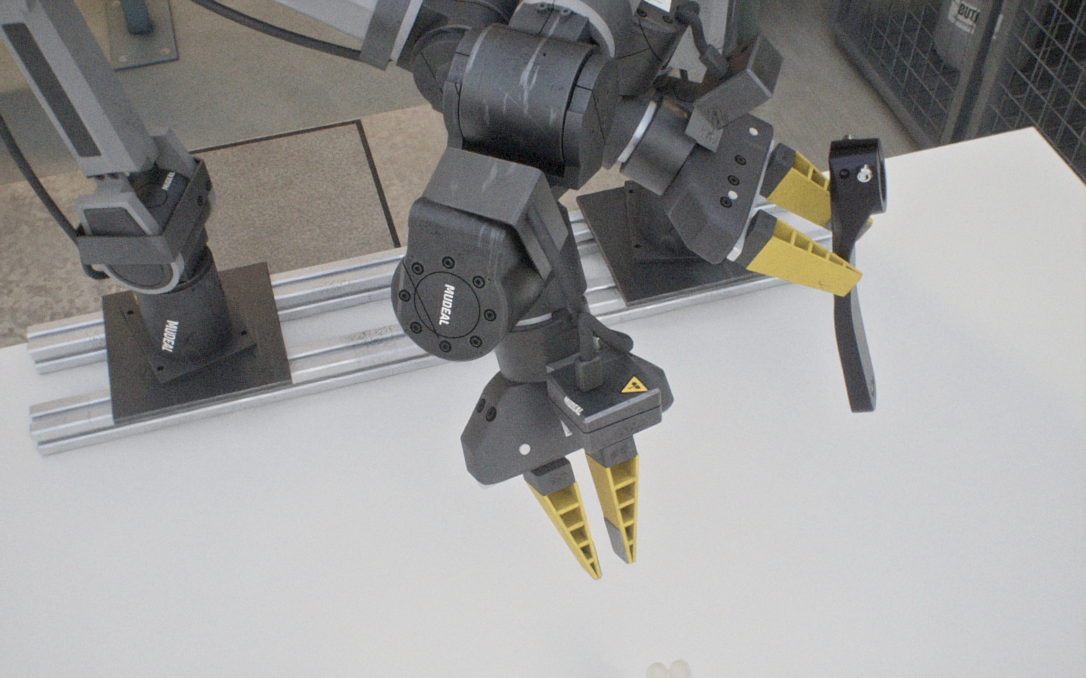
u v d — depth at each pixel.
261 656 0.856
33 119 2.593
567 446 0.661
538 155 0.593
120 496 0.944
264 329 1.008
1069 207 1.149
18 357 1.038
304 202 2.416
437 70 0.721
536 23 0.596
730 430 0.981
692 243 0.739
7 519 0.932
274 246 2.336
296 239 2.348
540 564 0.902
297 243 2.341
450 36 0.707
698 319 1.060
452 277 0.563
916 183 1.173
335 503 0.939
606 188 2.437
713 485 0.947
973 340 1.042
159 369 0.978
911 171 1.184
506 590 0.888
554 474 0.666
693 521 0.925
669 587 0.889
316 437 0.980
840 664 0.848
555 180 0.598
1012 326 1.052
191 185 0.894
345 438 0.979
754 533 0.918
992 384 1.010
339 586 0.891
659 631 0.866
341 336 1.010
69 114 0.809
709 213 0.726
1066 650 0.853
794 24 2.797
